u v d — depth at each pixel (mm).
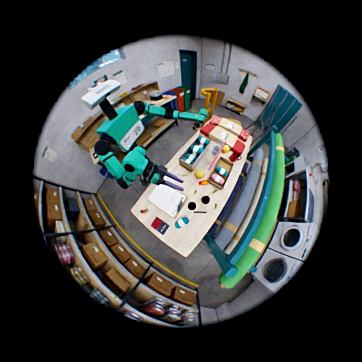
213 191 686
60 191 681
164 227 633
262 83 882
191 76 1807
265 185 343
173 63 976
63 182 798
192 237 595
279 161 398
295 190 968
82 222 826
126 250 1159
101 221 1265
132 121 408
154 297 508
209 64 1240
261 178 758
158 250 1294
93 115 813
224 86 1811
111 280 504
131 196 1659
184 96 1857
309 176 577
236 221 612
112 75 518
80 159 1023
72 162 881
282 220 1168
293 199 926
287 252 422
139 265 1035
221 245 560
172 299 592
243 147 746
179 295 676
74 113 487
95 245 752
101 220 1288
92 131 973
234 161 752
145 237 1384
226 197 672
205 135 895
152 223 636
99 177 1655
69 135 613
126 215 1537
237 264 266
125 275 654
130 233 1415
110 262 715
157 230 627
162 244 1331
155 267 1168
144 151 303
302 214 665
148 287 629
